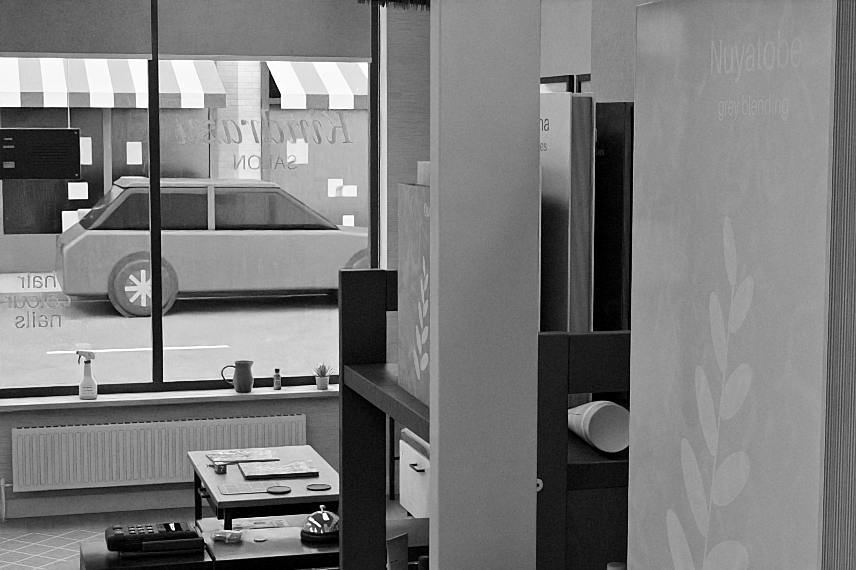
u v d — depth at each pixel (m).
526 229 0.915
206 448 7.515
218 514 6.098
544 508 1.216
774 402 0.721
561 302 1.467
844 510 0.687
